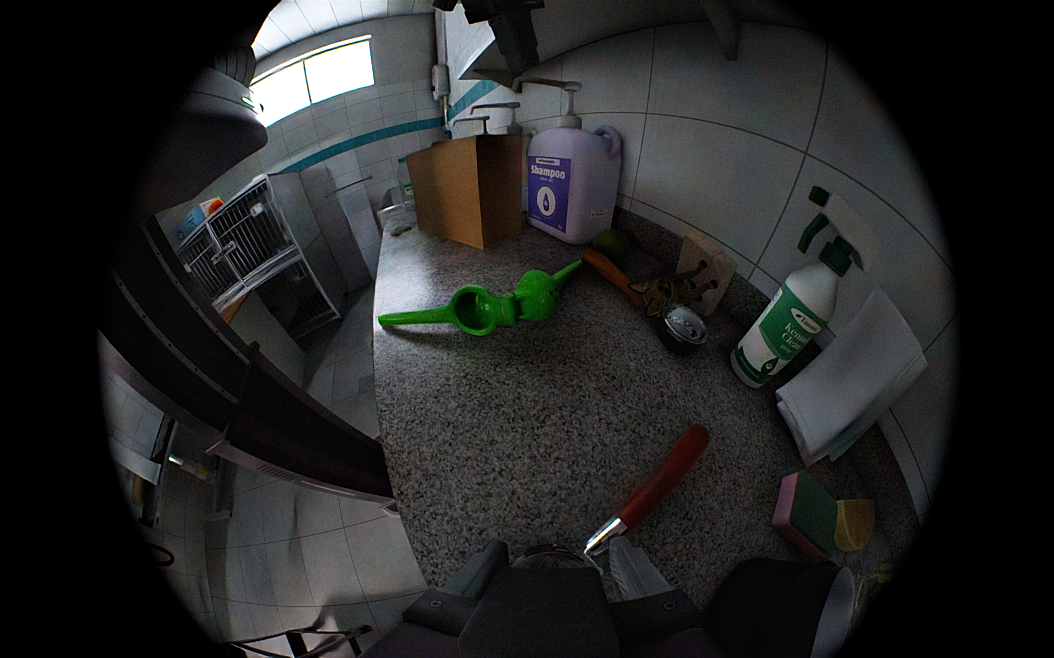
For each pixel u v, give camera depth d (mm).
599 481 157
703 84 129
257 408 212
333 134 855
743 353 202
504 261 376
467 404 204
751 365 190
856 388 77
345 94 660
